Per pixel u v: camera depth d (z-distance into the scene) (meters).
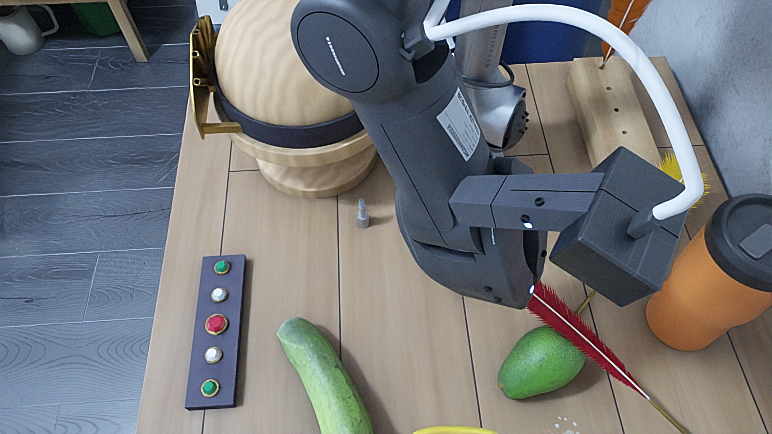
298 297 0.628
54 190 1.636
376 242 0.663
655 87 0.246
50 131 1.749
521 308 0.447
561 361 0.533
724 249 0.461
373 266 0.647
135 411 1.315
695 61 0.789
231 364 0.578
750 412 0.562
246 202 0.694
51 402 1.328
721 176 0.746
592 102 0.716
